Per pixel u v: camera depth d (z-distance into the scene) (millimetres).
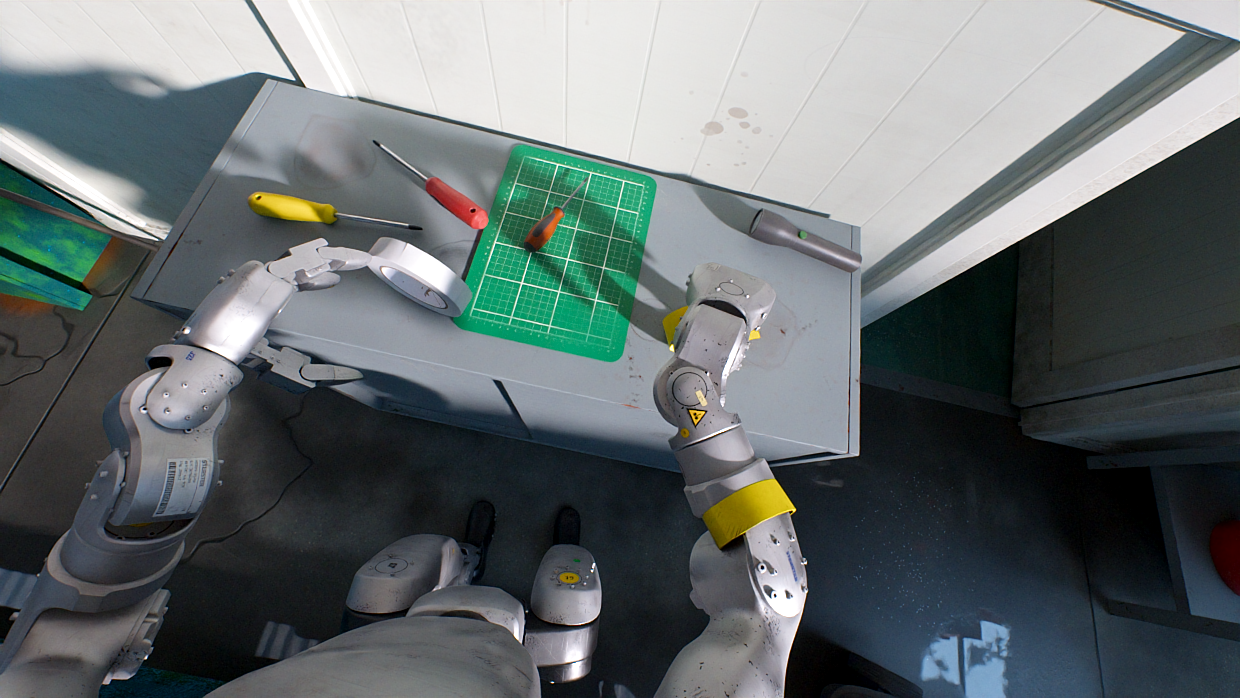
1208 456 1221
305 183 587
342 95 644
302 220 562
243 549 1112
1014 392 1542
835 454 597
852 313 638
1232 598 1220
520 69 570
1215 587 1223
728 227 656
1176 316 1165
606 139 655
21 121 893
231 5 557
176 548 309
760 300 408
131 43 645
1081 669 1296
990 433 1505
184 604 1060
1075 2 393
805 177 650
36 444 1120
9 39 680
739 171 664
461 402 970
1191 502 1300
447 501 1212
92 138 905
